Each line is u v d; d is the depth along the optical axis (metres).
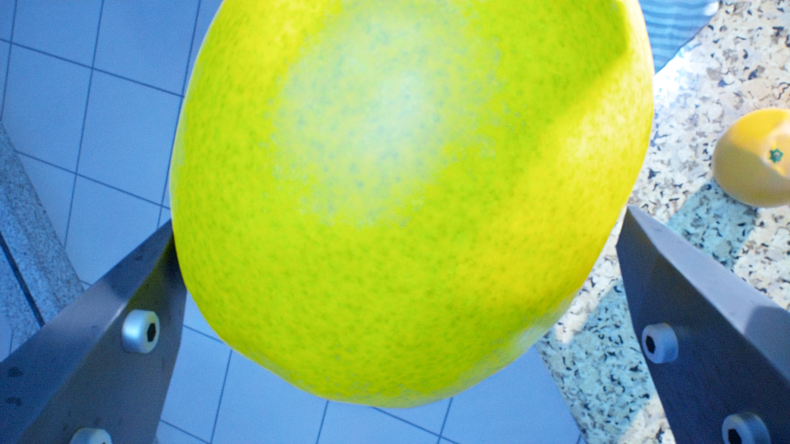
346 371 0.095
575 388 0.403
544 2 0.083
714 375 0.094
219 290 0.095
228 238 0.089
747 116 0.325
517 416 1.565
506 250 0.087
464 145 0.081
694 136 0.362
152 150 1.818
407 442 1.670
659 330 0.103
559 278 0.096
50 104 1.917
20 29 1.919
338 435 1.734
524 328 0.098
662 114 0.366
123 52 1.809
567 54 0.084
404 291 0.085
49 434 0.078
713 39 0.353
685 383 0.101
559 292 0.098
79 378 0.083
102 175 1.886
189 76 1.749
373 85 0.081
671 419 0.107
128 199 1.866
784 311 0.090
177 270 0.113
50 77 1.904
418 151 0.081
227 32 0.092
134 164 1.844
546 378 1.530
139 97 1.810
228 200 0.087
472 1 0.081
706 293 0.094
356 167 0.082
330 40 0.082
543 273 0.093
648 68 0.098
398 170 0.081
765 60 0.346
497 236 0.086
